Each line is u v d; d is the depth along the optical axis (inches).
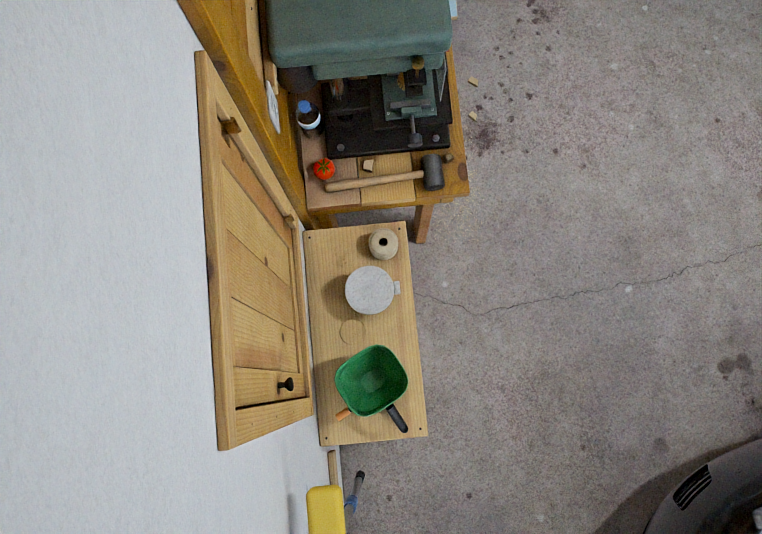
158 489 24.39
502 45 116.59
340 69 59.18
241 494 36.90
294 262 69.24
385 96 70.21
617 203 111.92
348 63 58.23
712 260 110.22
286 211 63.15
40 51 18.70
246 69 45.00
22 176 17.06
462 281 110.17
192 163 33.58
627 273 110.05
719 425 106.07
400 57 58.08
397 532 104.12
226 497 33.69
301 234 79.33
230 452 35.40
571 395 107.08
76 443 18.50
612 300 109.39
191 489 28.21
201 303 32.65
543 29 116.96
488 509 104.49
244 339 42.26
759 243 110.57
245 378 40.18
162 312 26.78
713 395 106.81
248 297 44.94
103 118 22.72
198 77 35.78
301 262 70.71
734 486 78.72
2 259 15.77
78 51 21.24
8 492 15.08
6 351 15.56
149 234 26.16
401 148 75.40
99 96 22.57
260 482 42.20
